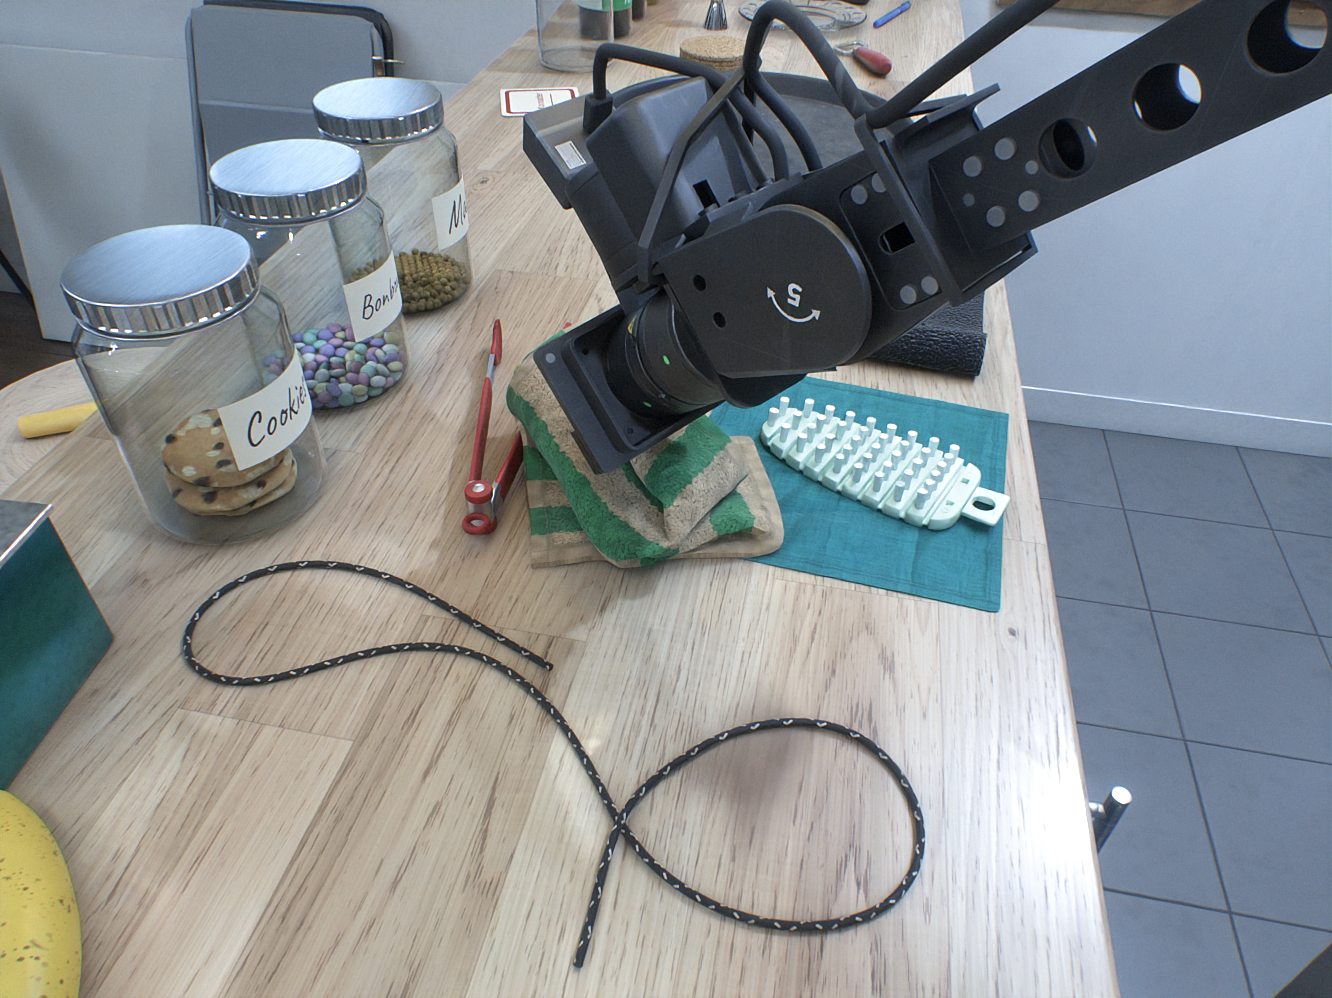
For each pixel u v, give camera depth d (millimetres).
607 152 360
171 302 445
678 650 484
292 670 464
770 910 381
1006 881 393
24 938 334
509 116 1073
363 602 504
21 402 1095
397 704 455
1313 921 1351
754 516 535
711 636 491
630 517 521
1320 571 1897
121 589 508
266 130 1978
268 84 1970
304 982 357
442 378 668
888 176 272
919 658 483
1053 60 1777
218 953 364
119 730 440
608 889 387
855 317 297
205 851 396
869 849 402
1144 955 1309
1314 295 1961
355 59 1922
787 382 387
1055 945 373
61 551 435
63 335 2435
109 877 386
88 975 357
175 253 480
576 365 449
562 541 537
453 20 1943
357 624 493
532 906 381
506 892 385
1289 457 2183
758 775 428
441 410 639
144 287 453
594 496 524
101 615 468
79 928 355
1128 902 1367
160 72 2081
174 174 2181
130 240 490
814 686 468
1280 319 2007
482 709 453
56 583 434
